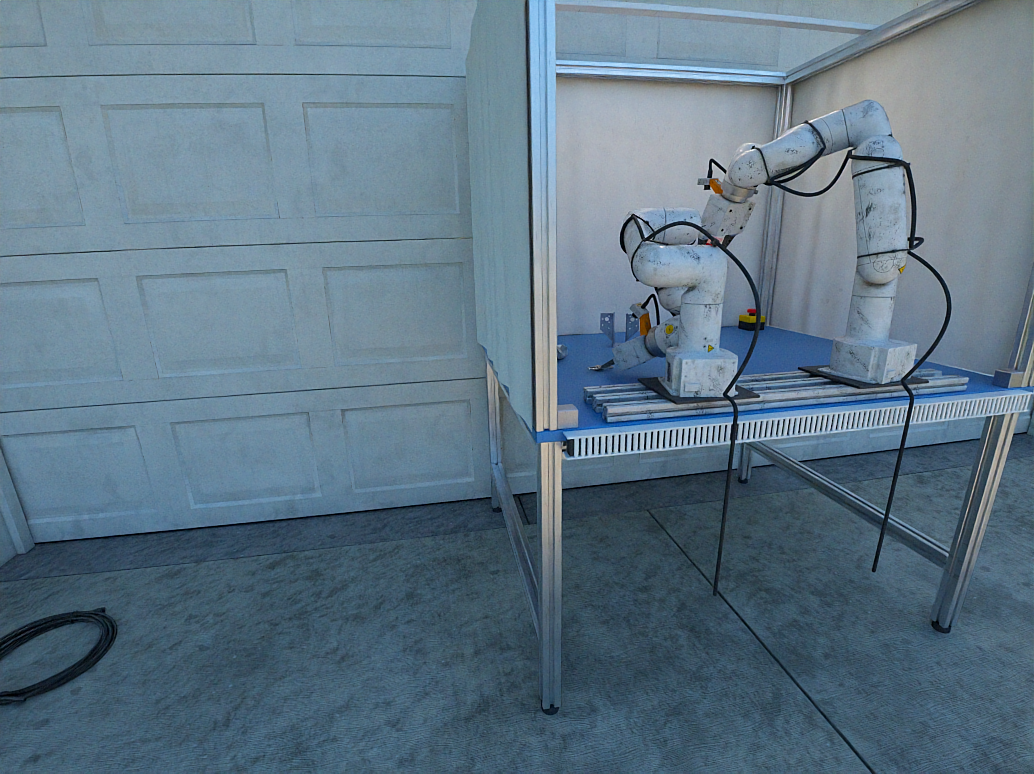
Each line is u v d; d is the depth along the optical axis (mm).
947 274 1223
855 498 1531
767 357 1383
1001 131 1072
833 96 1525
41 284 1533
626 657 1222
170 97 1456
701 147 1736
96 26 1376
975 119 1120
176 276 1600
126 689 1146
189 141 1499
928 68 1216
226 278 1634
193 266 1597
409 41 1539
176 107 1471
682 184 1758
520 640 1289
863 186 866
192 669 1207
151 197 1521
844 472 2174
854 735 990
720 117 1712
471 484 2004
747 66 1738
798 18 1279
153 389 1680
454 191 1689
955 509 1831
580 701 1103
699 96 1684
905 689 1089
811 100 1617
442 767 963
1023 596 1354
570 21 1597
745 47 1720
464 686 1152
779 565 1554
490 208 1188
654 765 954
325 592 1493
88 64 1393
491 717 1070
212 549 1725
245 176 1554
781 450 2242
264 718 1074
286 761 977
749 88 1701
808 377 1083
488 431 1872
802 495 1987
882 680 1117
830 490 1602
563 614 1378
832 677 1134
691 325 924
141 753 989
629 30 1636
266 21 1447
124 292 1579
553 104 718
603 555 1642
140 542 1773
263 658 1243
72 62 1384
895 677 1122
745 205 1115
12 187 1441
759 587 1457
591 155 1676
